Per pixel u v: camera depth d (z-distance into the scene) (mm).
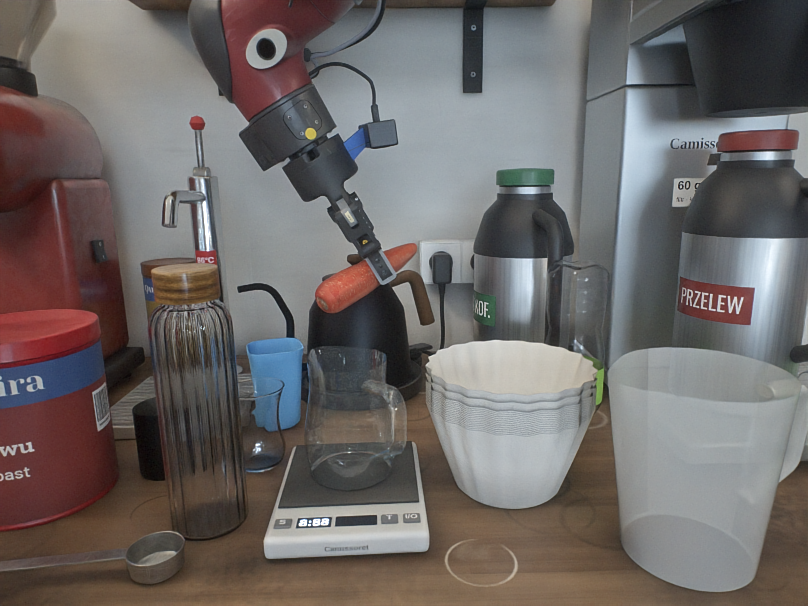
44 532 484
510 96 889
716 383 610
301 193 626
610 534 470
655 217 721
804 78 529
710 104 587
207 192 794
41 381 476
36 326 511
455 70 879
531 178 691
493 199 924
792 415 614
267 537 438
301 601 400
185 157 900
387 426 680
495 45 872
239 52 552
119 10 852
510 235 690
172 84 876
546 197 705
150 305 857
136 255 933
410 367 793
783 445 553
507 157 909
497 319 717
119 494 541
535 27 868
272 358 640
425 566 434
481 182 917
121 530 485
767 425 590
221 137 895
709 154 705
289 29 548
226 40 549
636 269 736
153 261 880
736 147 584
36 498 488
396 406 739
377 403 727
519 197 700
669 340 758
